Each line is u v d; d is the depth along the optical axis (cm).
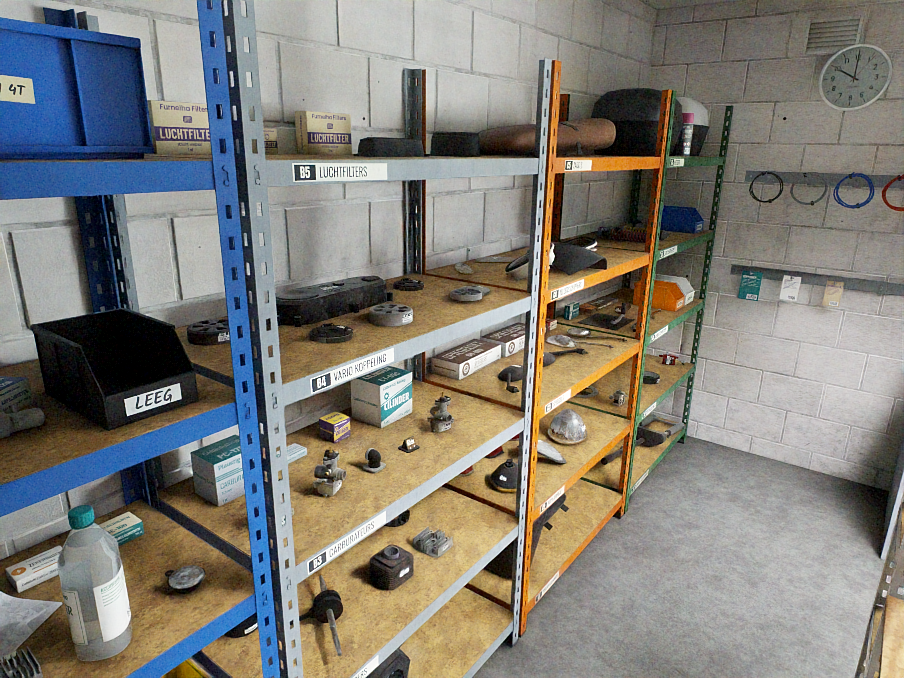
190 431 99.4
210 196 148.7
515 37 239.3
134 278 136.6
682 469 350.6
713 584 258.0
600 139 220.8
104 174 81.6
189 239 146.5
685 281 353.2
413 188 206.0
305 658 152.4
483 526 206.8
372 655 153.7
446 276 209.8
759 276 337.6
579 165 193.4
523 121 255.5
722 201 347.8
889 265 308.4
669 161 260.8
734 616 240.4
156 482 151.7
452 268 223.6
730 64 329.6
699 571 265.8
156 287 142.2
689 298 346.6
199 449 148.5
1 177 72.5
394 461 167.3
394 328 149.1
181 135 128.7
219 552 128.9
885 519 301.6
